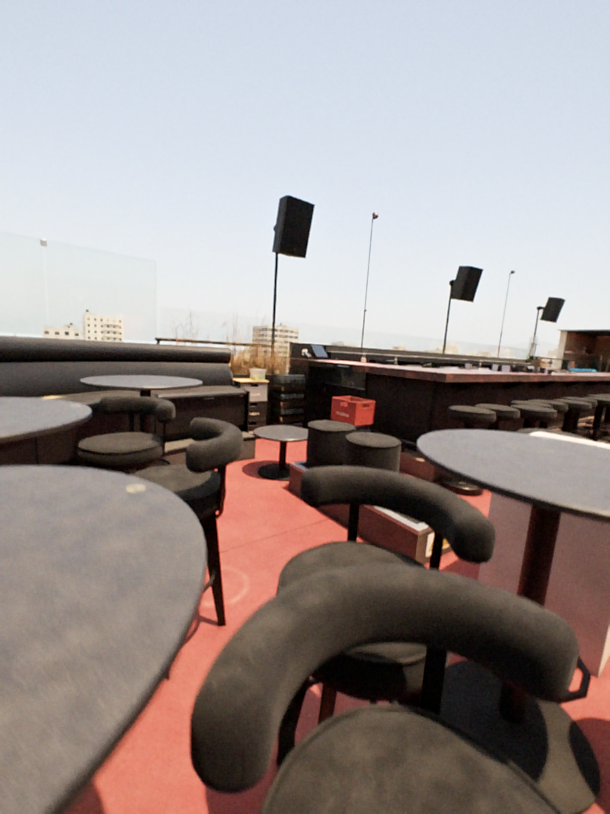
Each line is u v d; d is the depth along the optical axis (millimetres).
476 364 8325
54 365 2905
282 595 476
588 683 1038
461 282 7413
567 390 5971
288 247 4780
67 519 547
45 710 268
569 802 992
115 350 3370
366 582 518
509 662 465
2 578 408
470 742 506
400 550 2117
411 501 925
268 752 341
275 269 5234
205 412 3668
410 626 512
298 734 1136
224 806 949
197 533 529
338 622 476
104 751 248
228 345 4813
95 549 474
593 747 1153
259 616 437
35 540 487
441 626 505
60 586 400
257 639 401
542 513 1057
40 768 232
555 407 4104
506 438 1315
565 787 1023
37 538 492
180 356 3933
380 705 552
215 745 324
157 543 496
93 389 3175
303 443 4664
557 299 10088
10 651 316
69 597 384
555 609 1513
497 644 473
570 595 1468
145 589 403
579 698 997
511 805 429
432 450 1082
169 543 498
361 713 541
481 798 435
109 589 400
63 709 269
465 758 476
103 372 3270
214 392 3681
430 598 510
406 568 555
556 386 5654
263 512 2644
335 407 4050
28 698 276
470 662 1426
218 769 328
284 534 2348
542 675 438
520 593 1123
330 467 1010
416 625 512
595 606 1404
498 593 508
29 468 745
